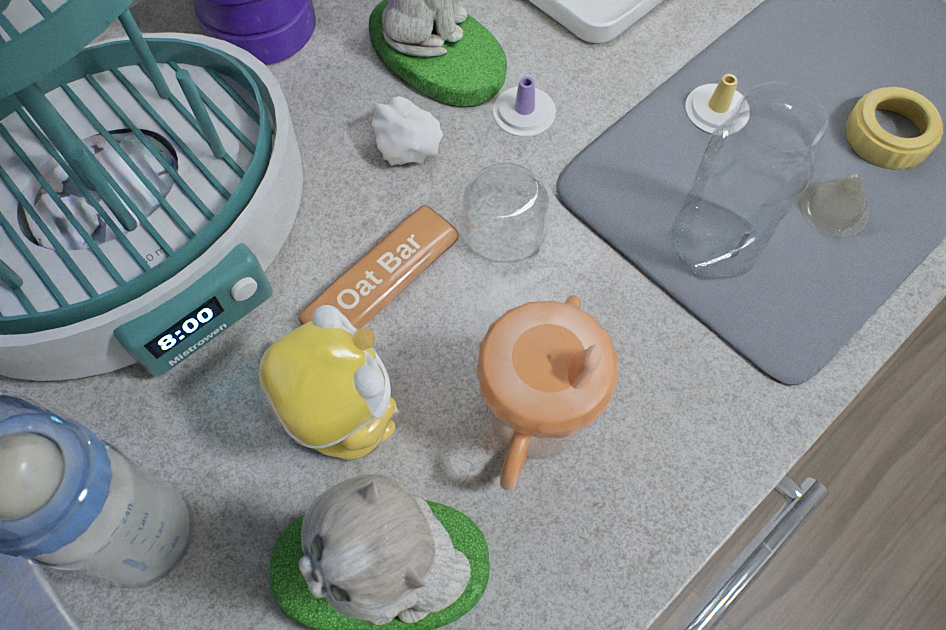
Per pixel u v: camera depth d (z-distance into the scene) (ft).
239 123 1.658
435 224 1.718
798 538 4.377
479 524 1.482
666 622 4.190
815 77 1.922
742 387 1.599
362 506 1.007
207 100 1.674
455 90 1.864
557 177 1.824
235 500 1.502
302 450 1.544
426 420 1.570
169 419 1.573
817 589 4.261
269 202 1.557
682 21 2.034
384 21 1.851
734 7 2.055
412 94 1.932
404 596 1.019
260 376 1.310
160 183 1.656
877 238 1.724
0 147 1.633
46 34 1.020
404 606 1.116
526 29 2.023
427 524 1.056
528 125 1.867
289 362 1.286
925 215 1.752
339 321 1.329
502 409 1.305
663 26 2.026
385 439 1.537
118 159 1.683
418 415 1.575
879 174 1.797
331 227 1.766
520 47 1.997
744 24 2.002
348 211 1.785
